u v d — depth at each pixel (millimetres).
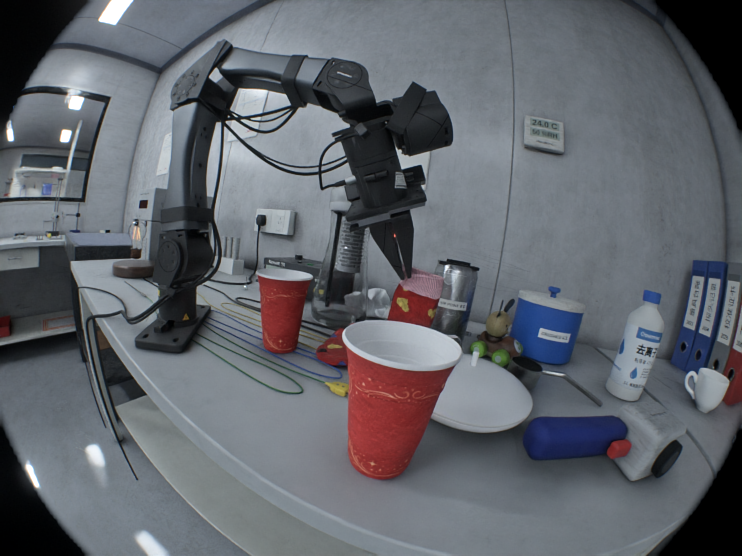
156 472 611
